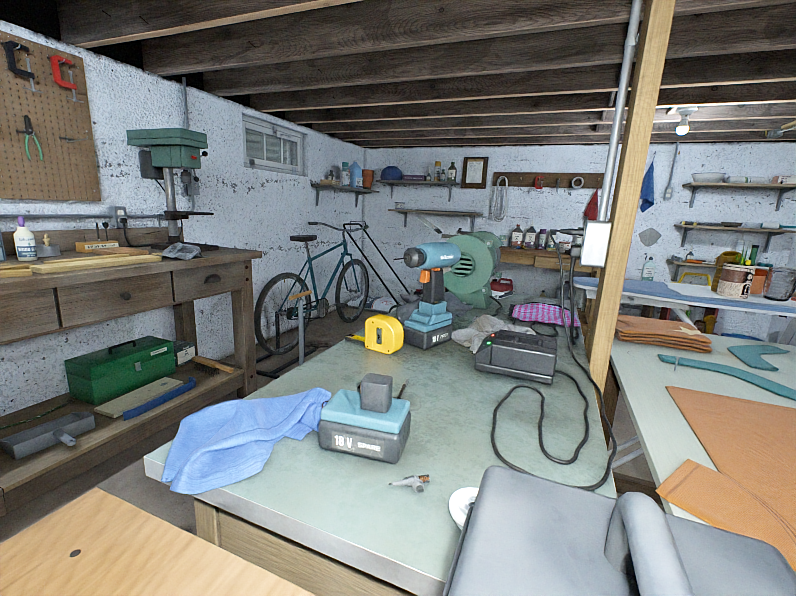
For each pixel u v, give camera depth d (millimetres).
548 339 783
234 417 504
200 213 1985
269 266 3191
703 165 3285
